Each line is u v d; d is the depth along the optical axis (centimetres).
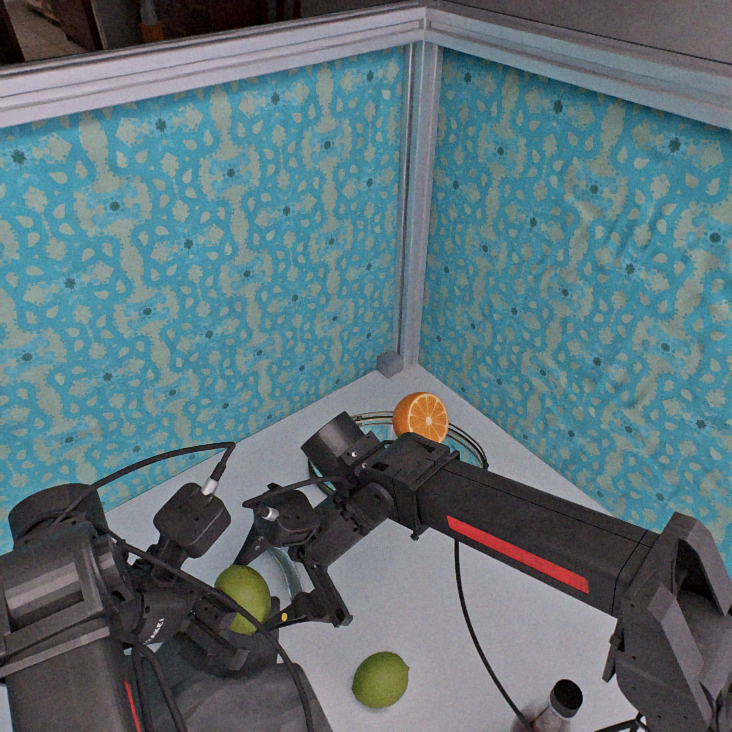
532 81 72.9
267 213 82.7
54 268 68.5
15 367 72.0
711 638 39.4
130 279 75.1
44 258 67.2
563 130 72.3
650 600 35.8
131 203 70.0
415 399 97.6
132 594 38.9
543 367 92.1
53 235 66.5
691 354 71.2
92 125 63.0
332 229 91.9
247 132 74.4
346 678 75.4
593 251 76.0
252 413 103.1
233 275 84.8
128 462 91.4
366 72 80.6
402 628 80.1
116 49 60.4
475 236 92.0
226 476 99.2
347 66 78.3
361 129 85.1
